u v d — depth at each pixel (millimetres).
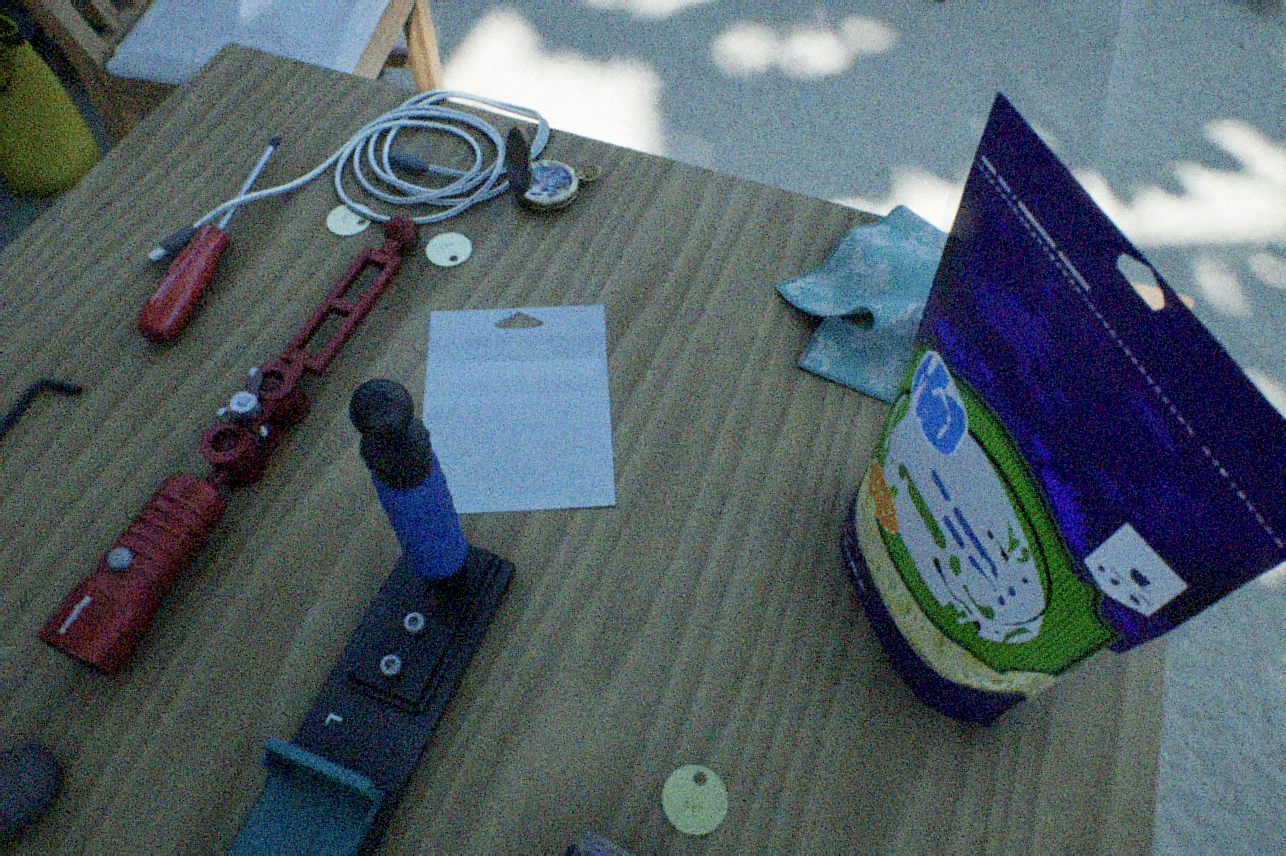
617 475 536
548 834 428
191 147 693
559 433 552
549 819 432
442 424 555
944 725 457
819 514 523
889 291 593
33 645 476
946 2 2207
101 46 1319
